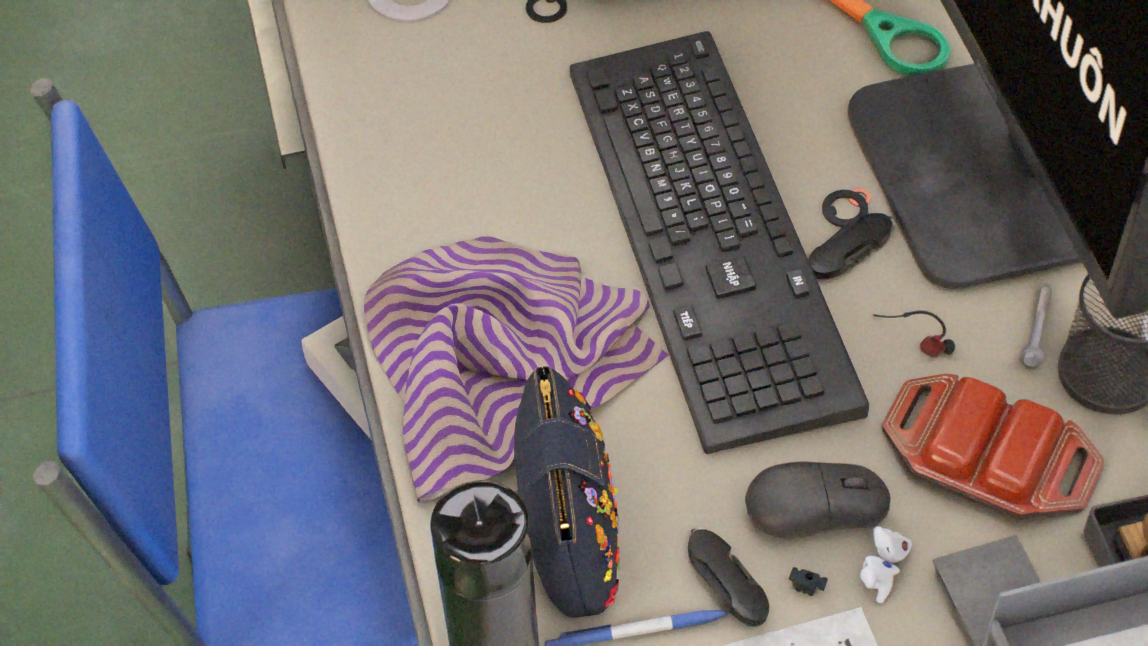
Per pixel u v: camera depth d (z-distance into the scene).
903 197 1.637
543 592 1.426
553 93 1.742
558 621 1.411
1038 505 1.443
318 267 2.578
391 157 1.698
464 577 1.234
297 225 2.625
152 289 1.750
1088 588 1.145
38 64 2.828
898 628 1.401
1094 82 1.367
